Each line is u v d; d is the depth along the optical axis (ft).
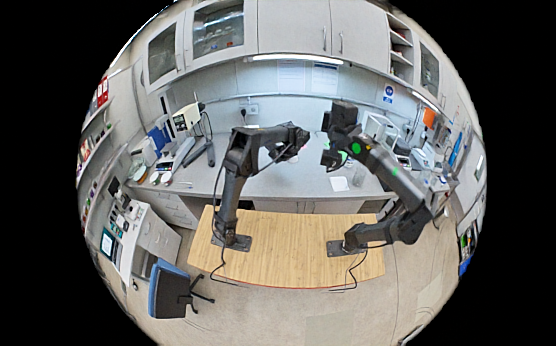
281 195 2.453
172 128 2.968
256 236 1.926
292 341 2.030
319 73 2.782
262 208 2.952
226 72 2.769
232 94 3.266
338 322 2.412
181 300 1.604
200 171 2.920
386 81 2.490
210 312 2.632
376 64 1.596
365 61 1.628
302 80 2.974
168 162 2.879
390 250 3.982
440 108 1.531
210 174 2.842
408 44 0.780
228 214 1.451
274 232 1.972
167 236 3.628
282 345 1.896
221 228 1.515
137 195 3.267
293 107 3.562
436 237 3.471
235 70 2.763
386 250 4.030
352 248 1.556
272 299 3.290
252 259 1.683
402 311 1.682
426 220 0.507
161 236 3.298
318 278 1.472
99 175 1.206
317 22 1.185
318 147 3.422
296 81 3.006
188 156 3.369
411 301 1.815
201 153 3.414
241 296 3.302
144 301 1.602
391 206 3.300
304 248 1.790
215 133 4.156
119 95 1.351
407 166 2.742
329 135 1.209
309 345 1.821
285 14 1.094
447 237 3.007
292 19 1.187
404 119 3.199
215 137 3.960
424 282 2.135
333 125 1.223
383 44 1.148
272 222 2.085
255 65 2.693
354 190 2.479
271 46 1.666
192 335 1.500
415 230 0.602
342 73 2.685
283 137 1.599
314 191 2.496
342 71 2.643
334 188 2.519
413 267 3.033
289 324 2.587
